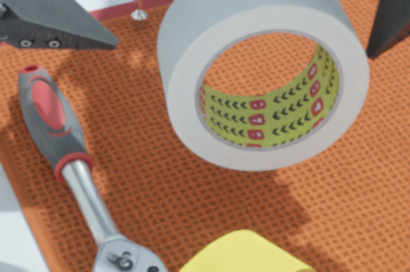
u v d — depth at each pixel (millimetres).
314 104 541
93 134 633
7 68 681
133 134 634
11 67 682
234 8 479
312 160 621
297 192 599
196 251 561
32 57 691
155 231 572
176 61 491
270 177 608
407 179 610
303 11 480
